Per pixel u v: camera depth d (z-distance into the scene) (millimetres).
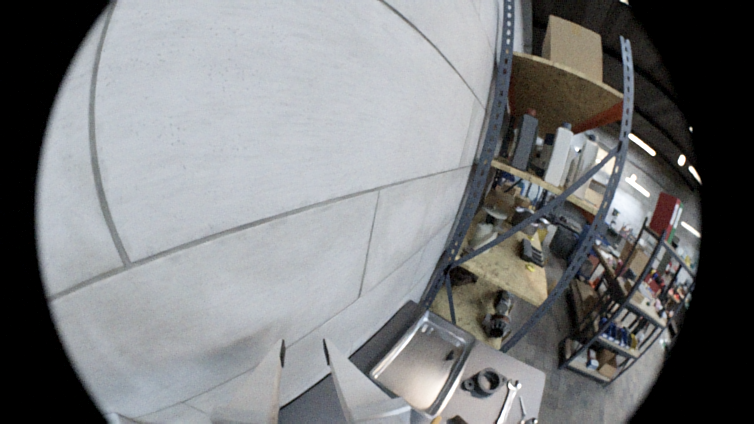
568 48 291
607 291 790
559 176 481
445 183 448
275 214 144
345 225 219
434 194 413
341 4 97
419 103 232
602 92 253
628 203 2647
